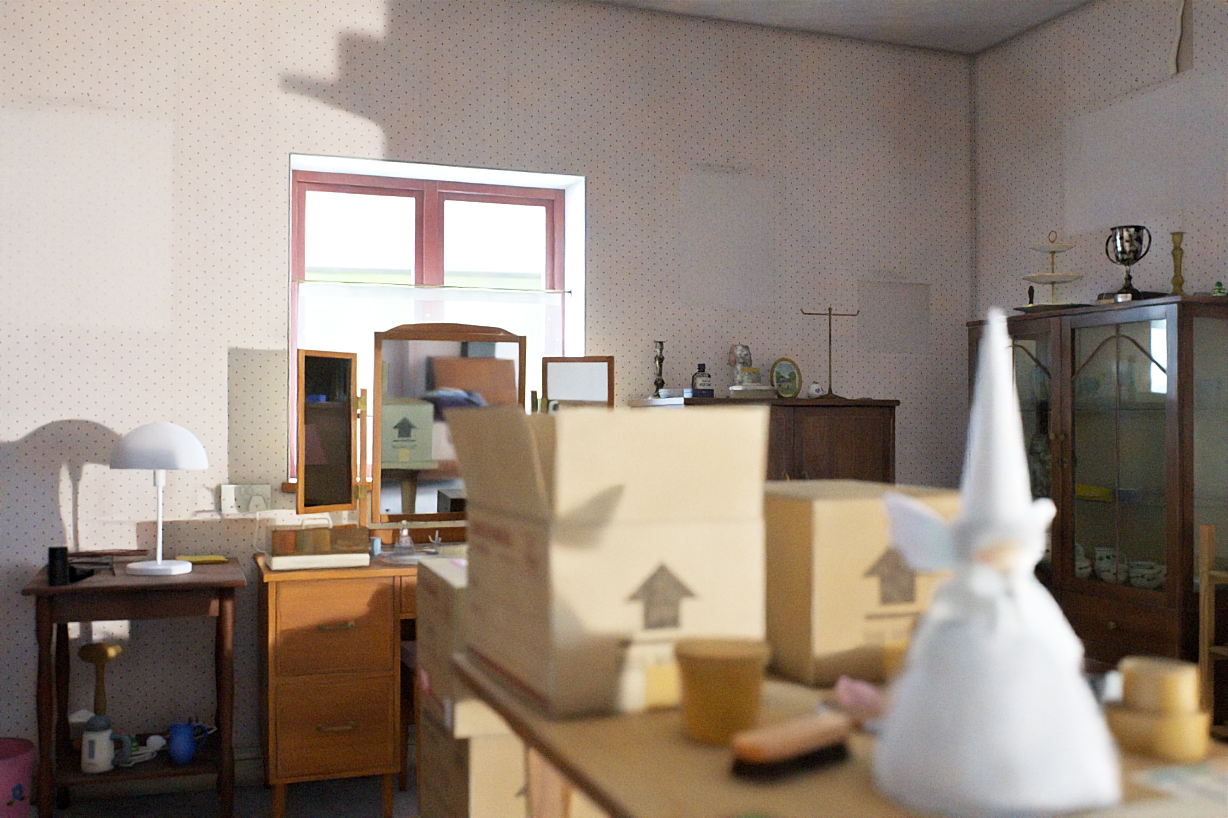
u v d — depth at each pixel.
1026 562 1.257
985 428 1.173
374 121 3.725
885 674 1.661
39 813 2.884
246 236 3.583
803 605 1.652
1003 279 4.384
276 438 3.610
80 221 3.415
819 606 1.629
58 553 2.889
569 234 4.123
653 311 4.063
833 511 1.637
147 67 3.483
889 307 4.407
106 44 3.443
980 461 1.172
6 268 3.344
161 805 3.354
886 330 4.401
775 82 4.242
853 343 4.349
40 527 3.371
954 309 4.513
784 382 4.092
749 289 4.197
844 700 1.484
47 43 3.385
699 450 1.524
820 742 1.257
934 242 4.482
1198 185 3.524
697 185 4.127
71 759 3.116
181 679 3.505
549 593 1.460
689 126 4.118
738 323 4.180
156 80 3.492
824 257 4.308
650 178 4.063
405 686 3.335
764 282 4.218
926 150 4.473
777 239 4.239
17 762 2.933
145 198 3.480
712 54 4.152
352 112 3.700
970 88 4.550
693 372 4.115
